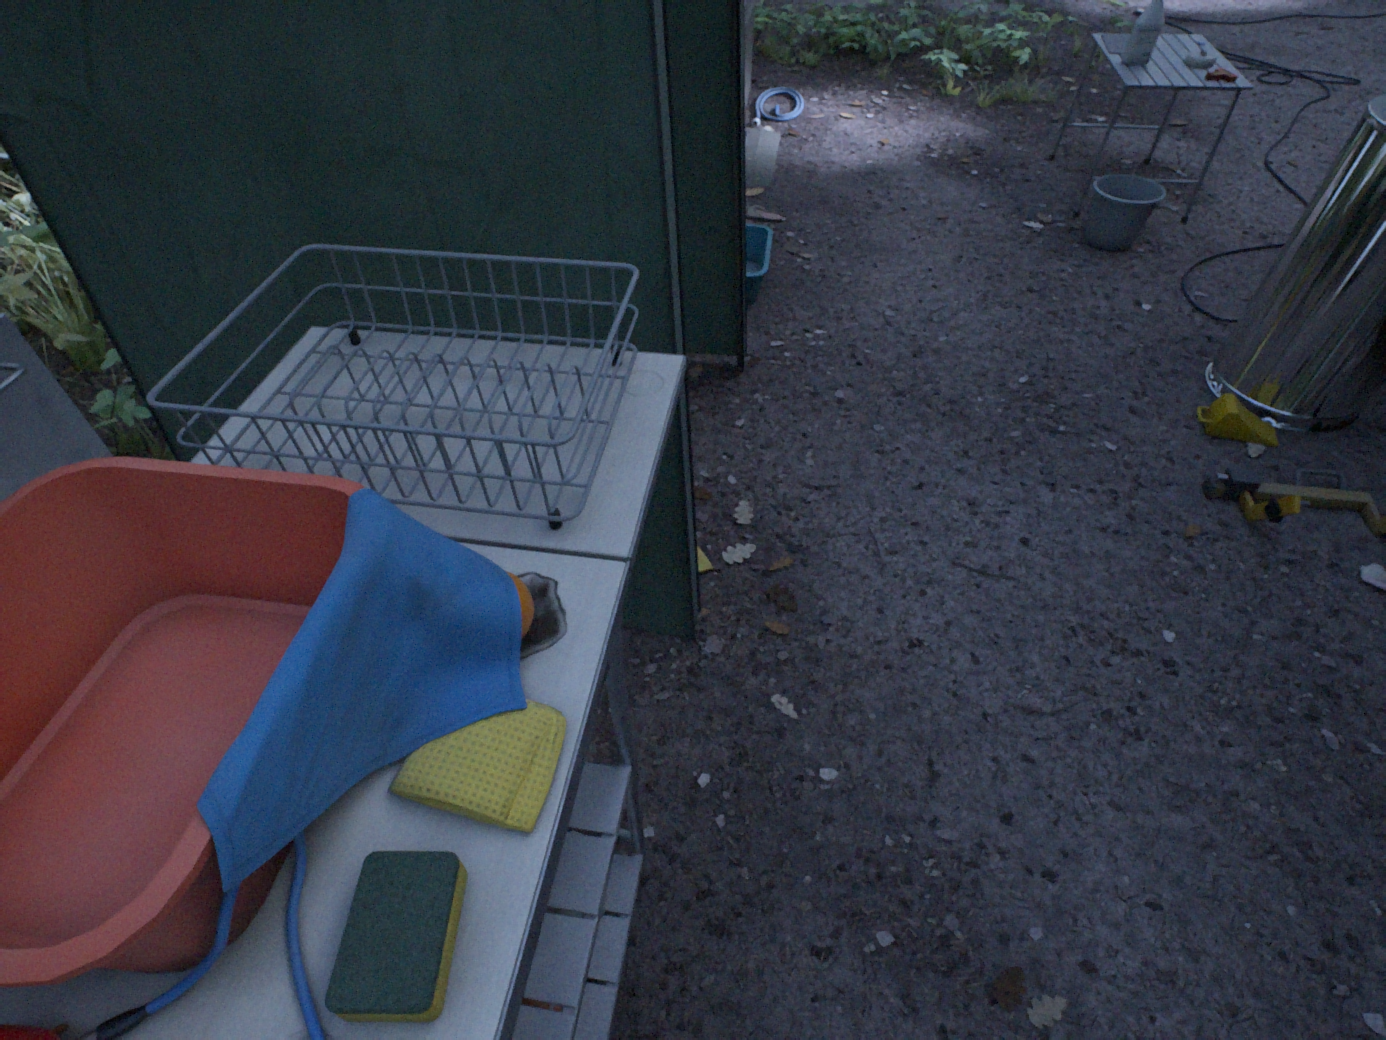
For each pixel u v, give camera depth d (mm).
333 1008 453
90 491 626
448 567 604
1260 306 2004
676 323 1125
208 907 453
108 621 664
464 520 771
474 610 607
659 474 1321
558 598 700
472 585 611
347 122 1008
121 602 673
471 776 561
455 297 1176
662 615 1588
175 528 653
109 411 2012
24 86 1036
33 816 567
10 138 1086
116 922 382
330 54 958
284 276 1198
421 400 908
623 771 969
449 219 1084
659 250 1037
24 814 568
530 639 670
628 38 871
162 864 541
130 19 967
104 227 1174
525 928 513
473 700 608
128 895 527
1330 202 1790
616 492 794
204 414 706
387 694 576
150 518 649
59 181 1127
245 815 430
